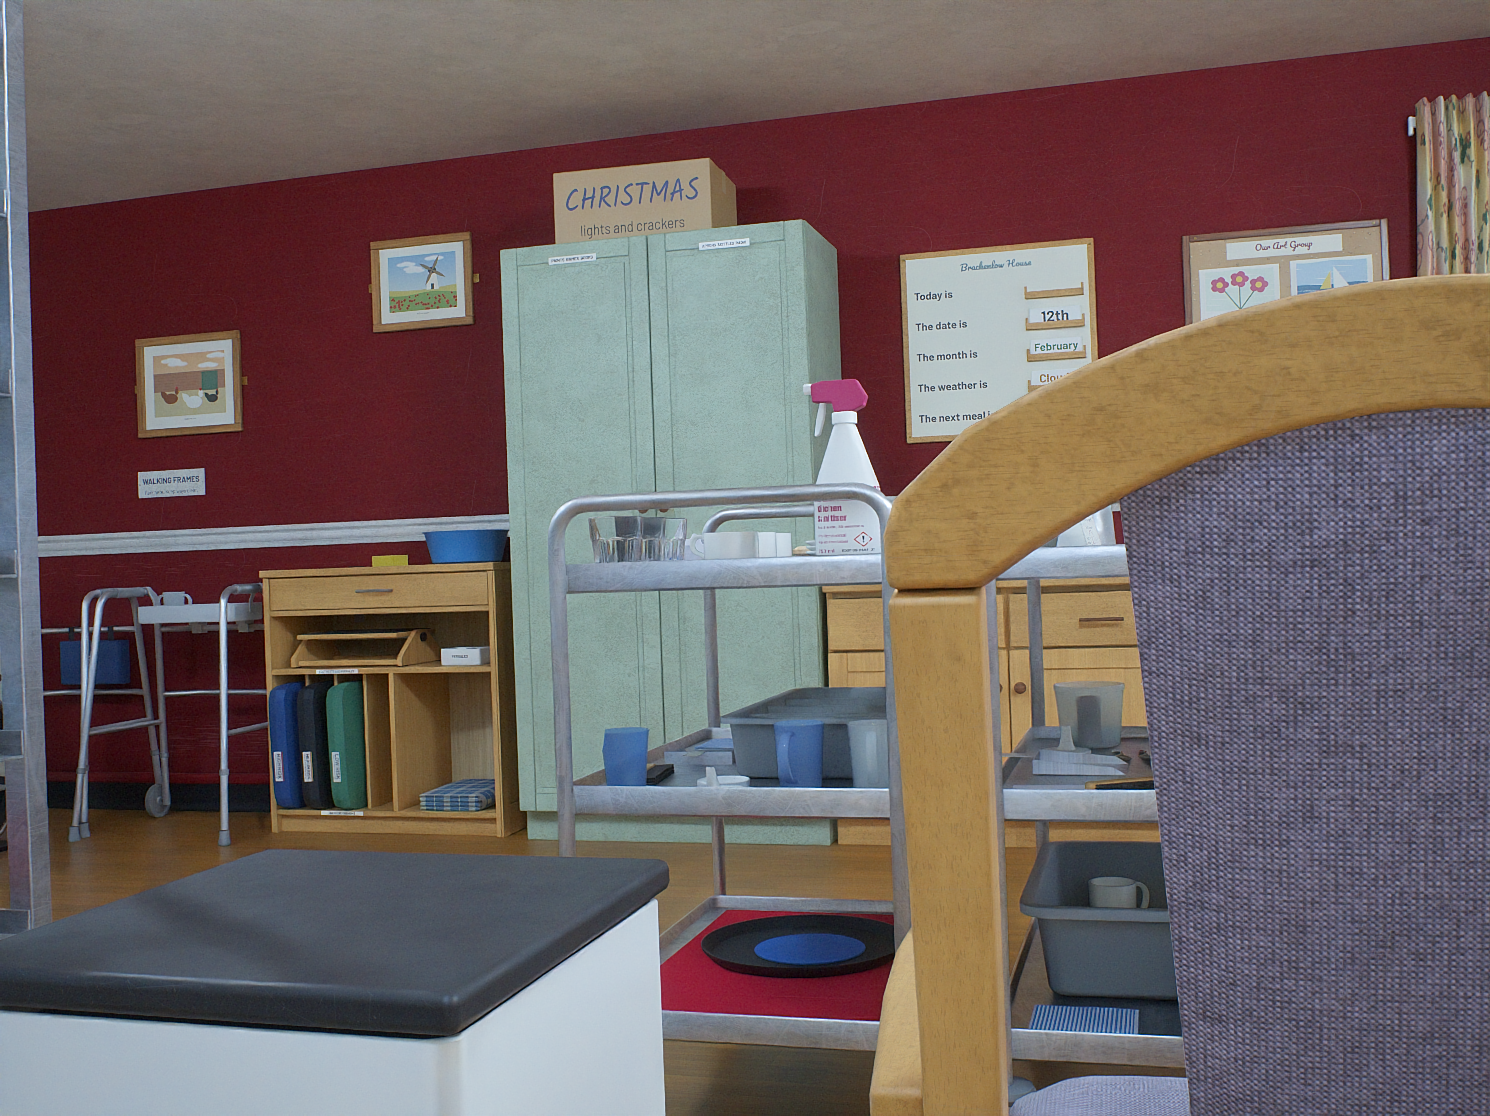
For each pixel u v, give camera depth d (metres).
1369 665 0.616
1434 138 4.321
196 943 0.938
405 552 5.376
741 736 2.346
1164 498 0.625
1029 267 4.733
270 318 5.526
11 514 1.304
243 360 5.559
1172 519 0.625
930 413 4.824
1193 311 4.602
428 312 5.334
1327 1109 0.660
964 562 0.646
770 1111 2.347
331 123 4.842
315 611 5.015
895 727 2.041
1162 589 0.634
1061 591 4.288
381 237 5.395
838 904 2.833
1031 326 4.716
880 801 2.073
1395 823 0.629
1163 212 4.635
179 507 5.642
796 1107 2.360
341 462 5.446
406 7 3.866
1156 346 0.605
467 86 4.524
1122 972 2.198
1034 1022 2.101
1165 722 0.649
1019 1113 1.089
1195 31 4.257
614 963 1.047
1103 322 4.688
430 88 4.529
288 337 5.505
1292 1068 0.661
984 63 4.482
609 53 4.279
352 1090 0.827
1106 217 4.683
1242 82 4.566
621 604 4.624
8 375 1.302
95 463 5.747
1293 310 0.589
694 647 4.558
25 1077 0.889
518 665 4.720
